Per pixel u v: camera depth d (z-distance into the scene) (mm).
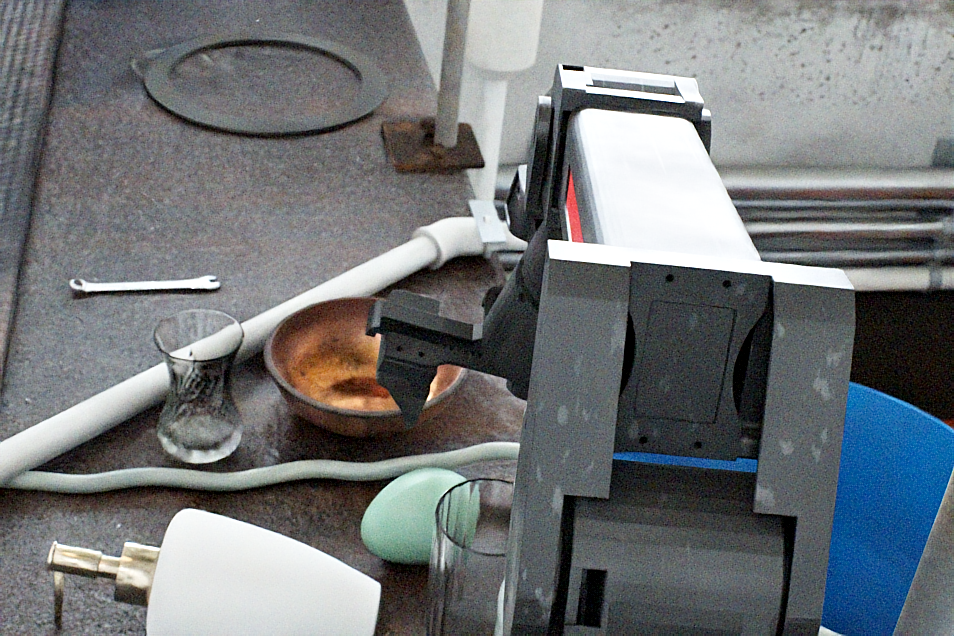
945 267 2241
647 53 1984
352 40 1599
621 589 377
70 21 1566
